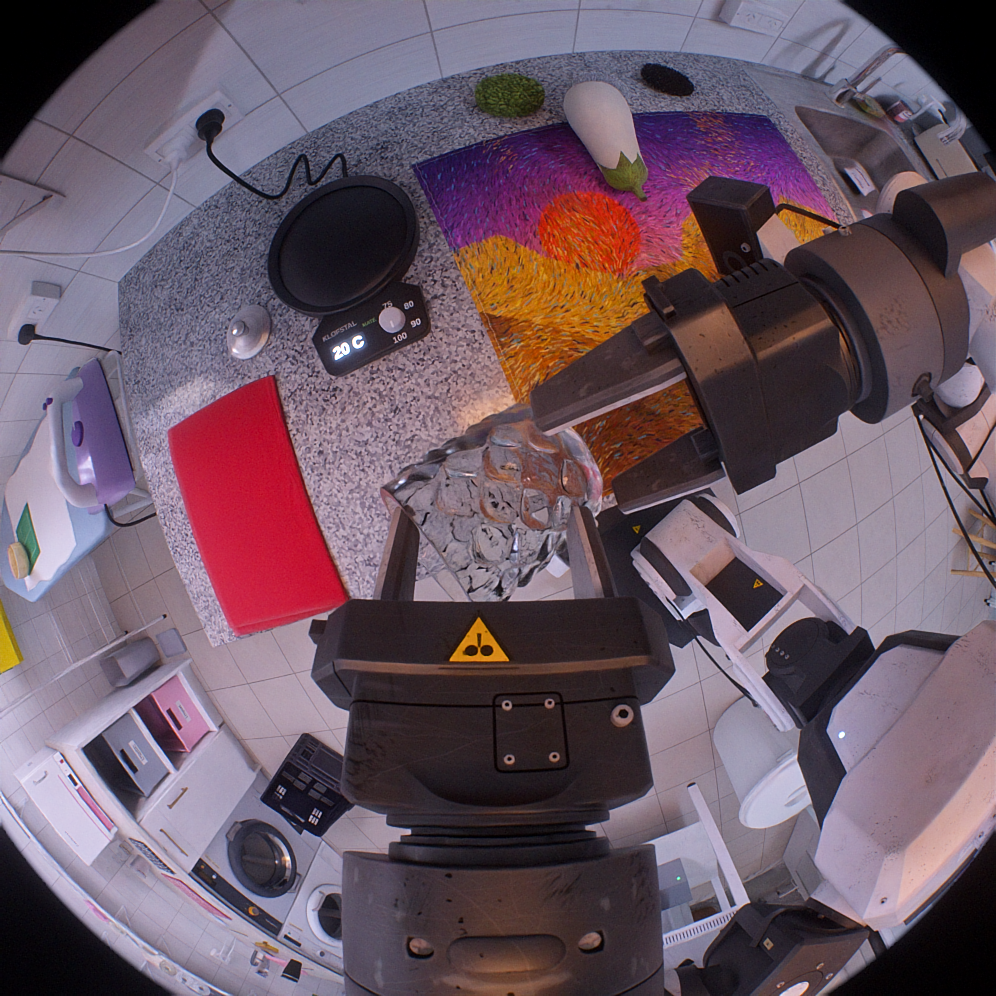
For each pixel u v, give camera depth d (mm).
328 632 124
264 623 451
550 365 404
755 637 509
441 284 398
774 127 335
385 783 84
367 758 89
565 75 347
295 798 1497
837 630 418
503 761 91
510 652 113
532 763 90
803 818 1461
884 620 1348
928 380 100
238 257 397
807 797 892
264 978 645
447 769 88
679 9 210
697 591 617
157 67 103
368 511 431
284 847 1301
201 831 939
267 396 414
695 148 356
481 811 75
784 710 410
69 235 227
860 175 443
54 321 336
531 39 301
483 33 276
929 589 1319
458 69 343
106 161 177
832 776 213
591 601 126
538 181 376
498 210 383
